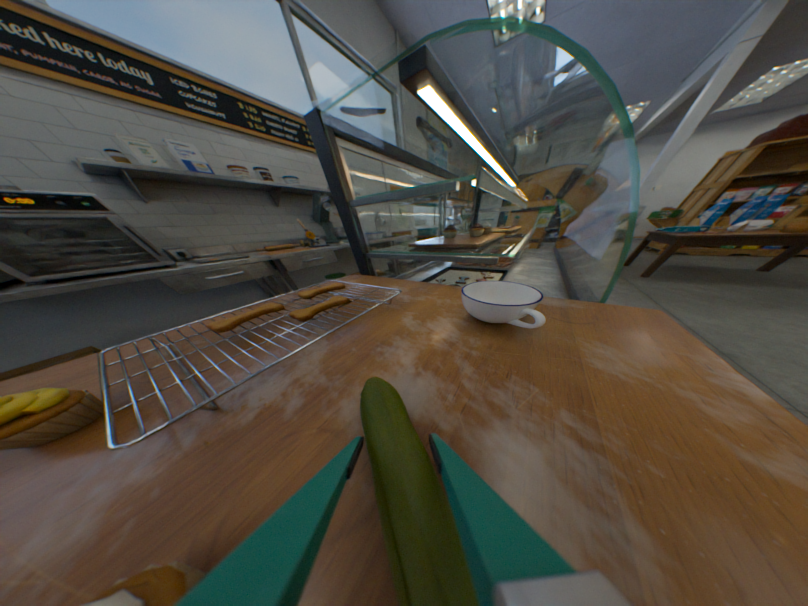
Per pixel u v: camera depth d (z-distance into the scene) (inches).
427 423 5.40
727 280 85.03
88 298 43.51
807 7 75.18
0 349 37.48
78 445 5.42
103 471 4.76
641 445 4.58
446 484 3.09
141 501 4.16
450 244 18.94
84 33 34.23
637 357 7.32
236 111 52.39
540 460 4.42
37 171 34.95
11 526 3.91
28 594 3.13
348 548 3.37
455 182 12.47
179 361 8.74
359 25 70.84
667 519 3.46
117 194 42.12
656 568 3.00
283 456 4.83
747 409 5.22
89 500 4.23
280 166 64.80
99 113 37.76
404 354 8.36
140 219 45.58
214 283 43.28
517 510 3.68
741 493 3.72
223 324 9.52
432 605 2.33
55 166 36.05
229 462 4.78
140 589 2.50
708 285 81.01
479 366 7.39
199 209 52.83
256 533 2.01
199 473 4.59
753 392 5.68
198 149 49.30
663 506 3.62
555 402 5.77
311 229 80.84
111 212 32.20
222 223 57.58
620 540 3.27
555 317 10.59
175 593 2.50
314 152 71.78
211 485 4.35
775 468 4.03
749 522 3.37
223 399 6.64
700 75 94.01
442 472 3.39
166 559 3.38
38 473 4.81
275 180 64.93
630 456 4.38
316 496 2.54
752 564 2.98
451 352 8.29
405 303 13.82
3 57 30.16
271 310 11.33
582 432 4.93
